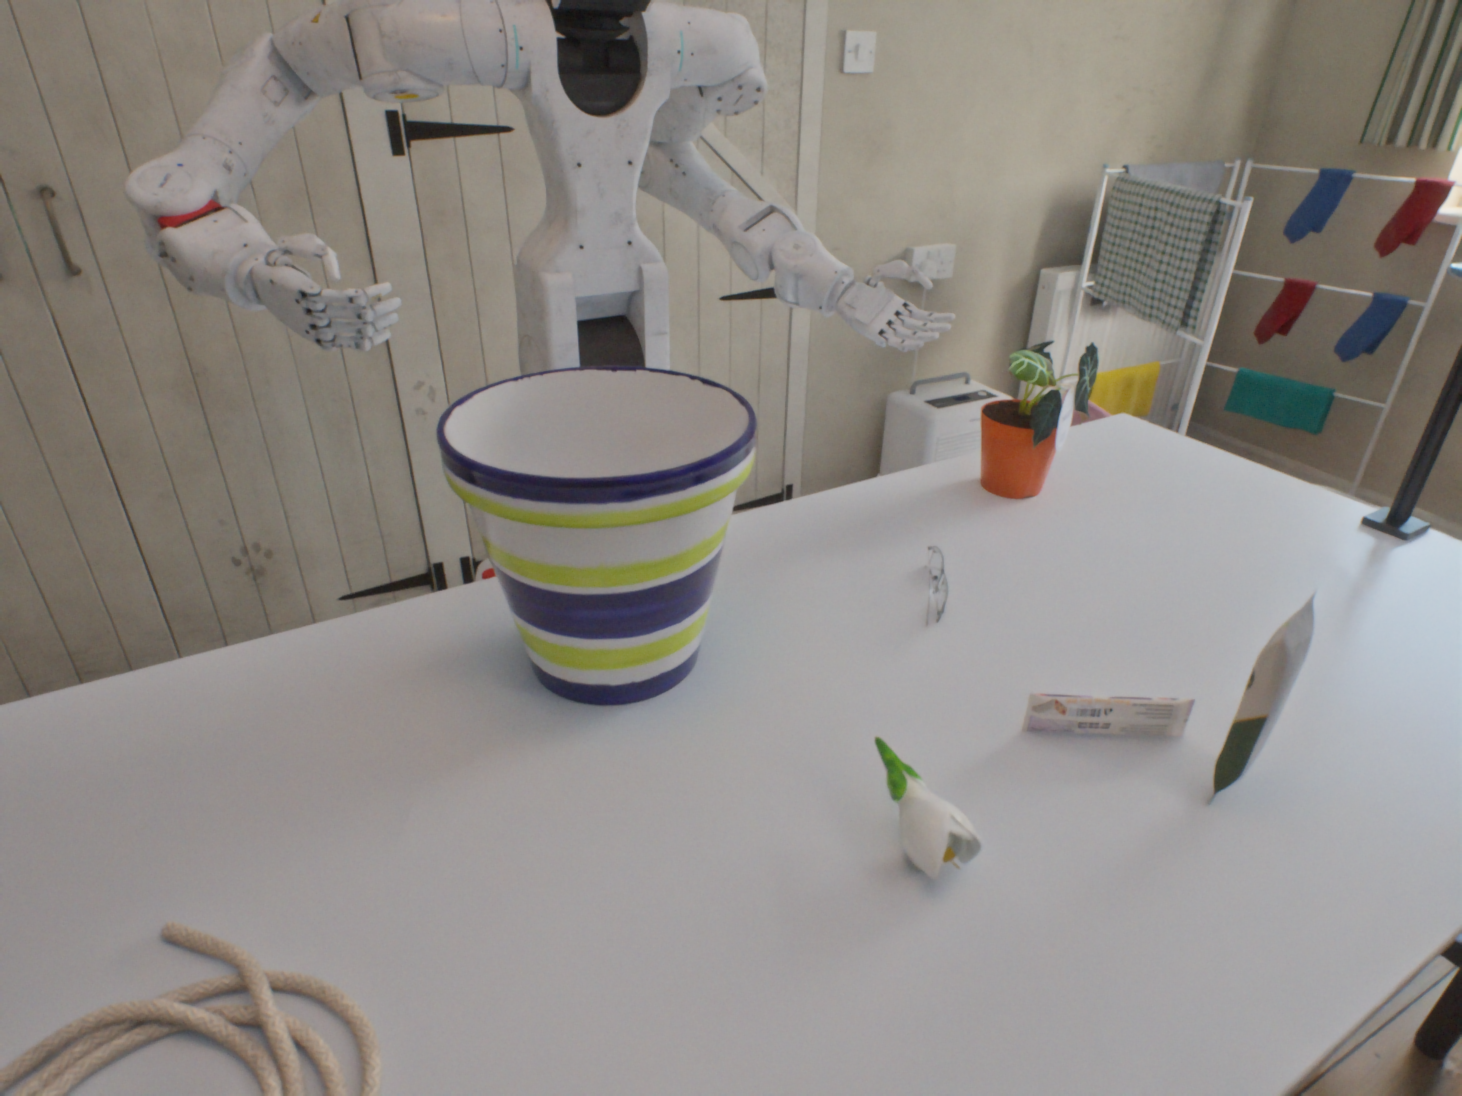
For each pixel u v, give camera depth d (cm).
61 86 143.5
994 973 60.1
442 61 102.7
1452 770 78.4
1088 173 258.1
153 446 173.0
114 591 181.4
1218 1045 56.0
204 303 166.5
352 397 187.0
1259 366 302.6
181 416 173.1
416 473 200.7
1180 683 88.5
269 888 64.8
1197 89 264.1
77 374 161.9
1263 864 68.7
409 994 57.8
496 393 84.1
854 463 264.6
